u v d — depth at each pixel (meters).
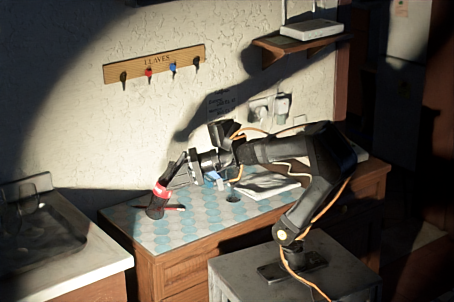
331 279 1.777
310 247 1.921
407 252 3.347
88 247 1.719
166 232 2.010
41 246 1.721
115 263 1.652
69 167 2.044
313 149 1.595
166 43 2.107
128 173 2.179
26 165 1.958
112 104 2.063
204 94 2.259
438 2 3.183
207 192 2.238
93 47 1.964
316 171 1.613
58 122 1.975
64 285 1.582
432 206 3.545
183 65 2.154
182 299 2.027
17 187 1.941
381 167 2.379
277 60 2.307
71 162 2.043
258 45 2.282
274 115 2.462
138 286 2.033
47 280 1.590
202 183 1.793
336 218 2.341
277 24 2.350
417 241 3.437
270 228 2.167
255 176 2.327
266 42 2.263
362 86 4.584
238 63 2.303
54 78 1.923
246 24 2.269
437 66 3.284
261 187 2.241
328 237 1.968
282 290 1.738
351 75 4.729
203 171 1.808
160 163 2.242
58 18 1.874
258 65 2.358
